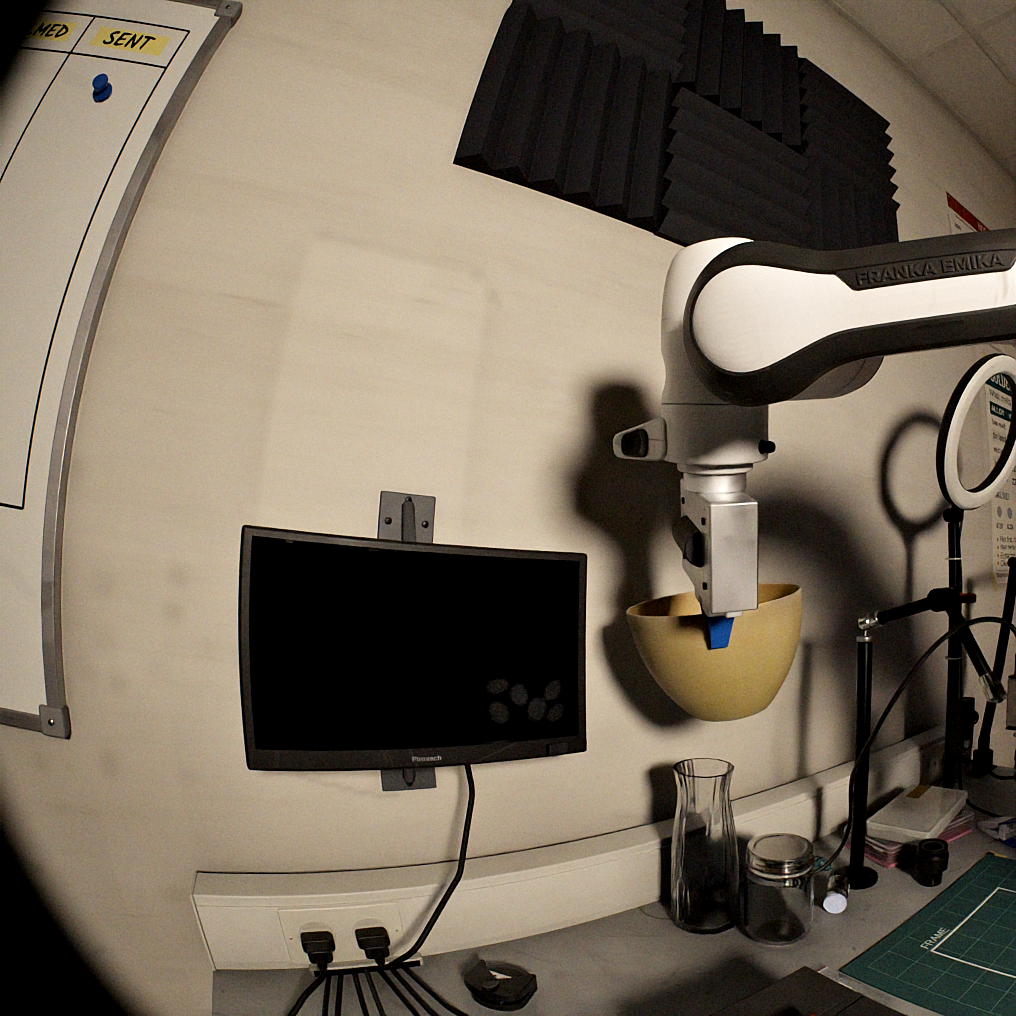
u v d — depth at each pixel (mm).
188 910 285
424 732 420
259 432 446
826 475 989
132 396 353
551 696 506
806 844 550
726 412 444
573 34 714
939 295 297
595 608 678
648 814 677
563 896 513
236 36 403
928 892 599
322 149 495
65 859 203
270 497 448
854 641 988
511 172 640
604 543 699
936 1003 378
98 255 311
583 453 696
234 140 421
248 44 416
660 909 571
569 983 407
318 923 335
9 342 240
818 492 970
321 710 365
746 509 438
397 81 555
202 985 257
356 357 522
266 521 443
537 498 648
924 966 441
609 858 562
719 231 842
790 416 948
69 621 280
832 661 944
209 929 261
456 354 600
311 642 370
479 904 451
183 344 393
